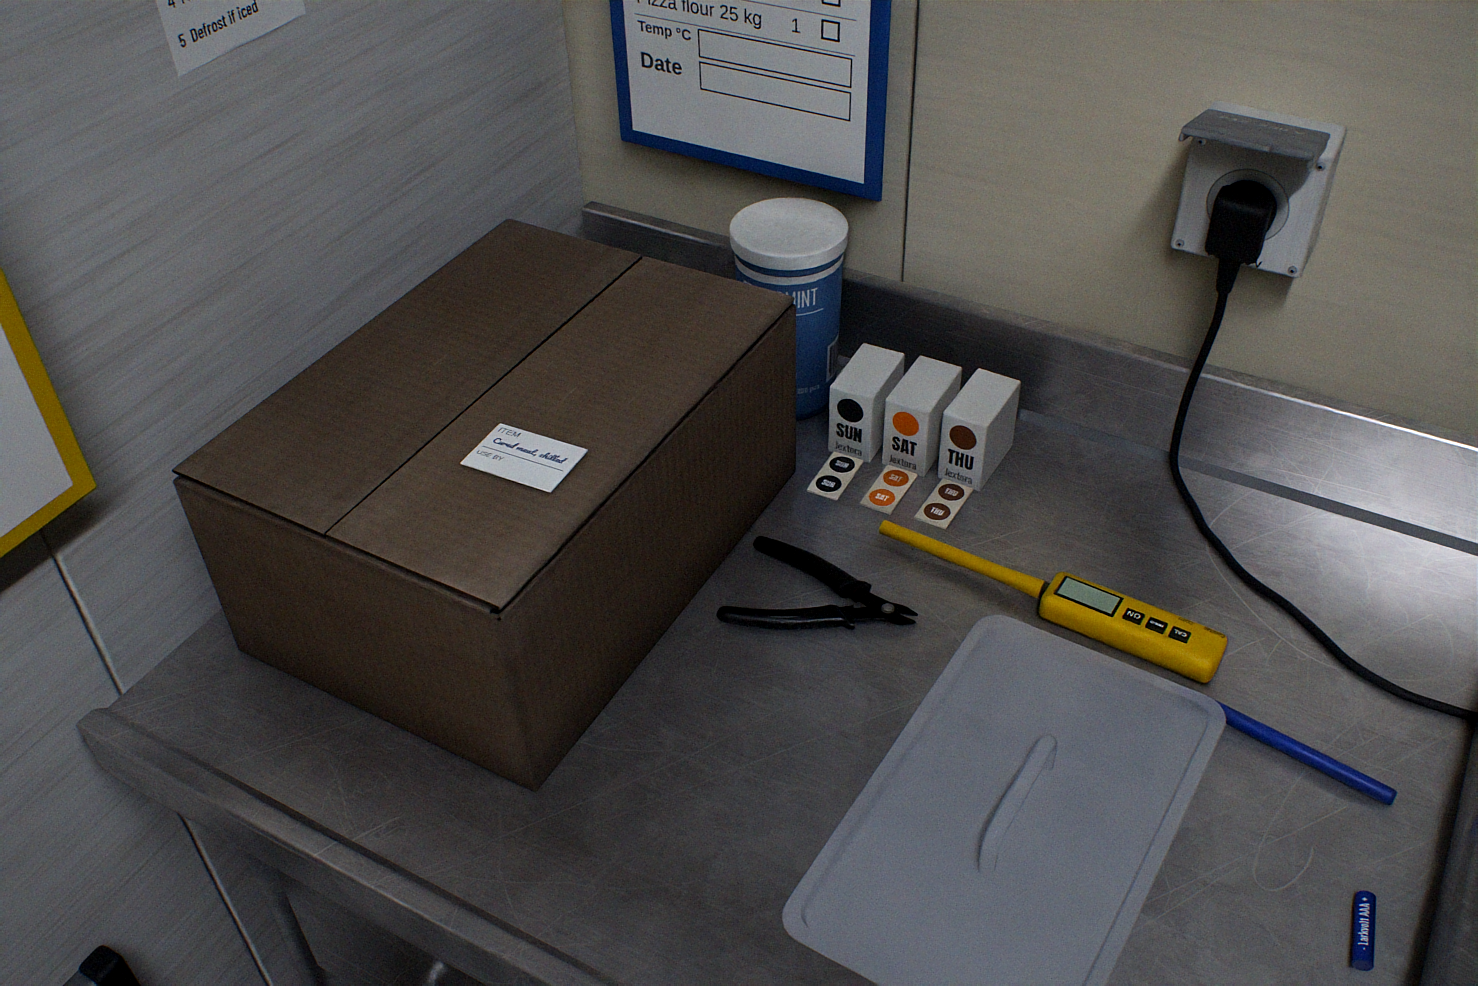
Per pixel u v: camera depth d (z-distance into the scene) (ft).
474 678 2.383
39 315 2.388
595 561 2.461
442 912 2.325
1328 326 2.968
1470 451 2.847
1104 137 2.969
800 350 3.237
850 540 3.051
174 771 2.569
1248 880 2.355
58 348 2.445
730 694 2.713
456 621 2.296
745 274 3.149
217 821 2.572
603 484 2.445
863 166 3.189
